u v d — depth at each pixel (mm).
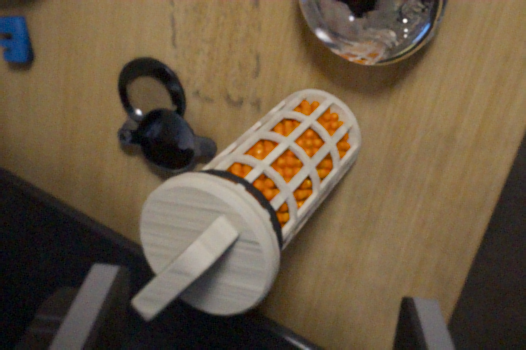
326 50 250
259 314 286
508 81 228
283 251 289
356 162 261
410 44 220
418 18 215
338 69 251
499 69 228
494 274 1240
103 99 301
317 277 287
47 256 322
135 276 303
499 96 231
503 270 1230
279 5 252
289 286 294
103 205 323
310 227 280
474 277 1258
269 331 282
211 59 271
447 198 251
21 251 328
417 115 245
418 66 238
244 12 258
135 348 319
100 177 317
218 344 296
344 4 224
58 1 292
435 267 263
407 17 216
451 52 232
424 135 246
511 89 228
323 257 282
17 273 335
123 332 155
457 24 228
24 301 340
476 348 145
